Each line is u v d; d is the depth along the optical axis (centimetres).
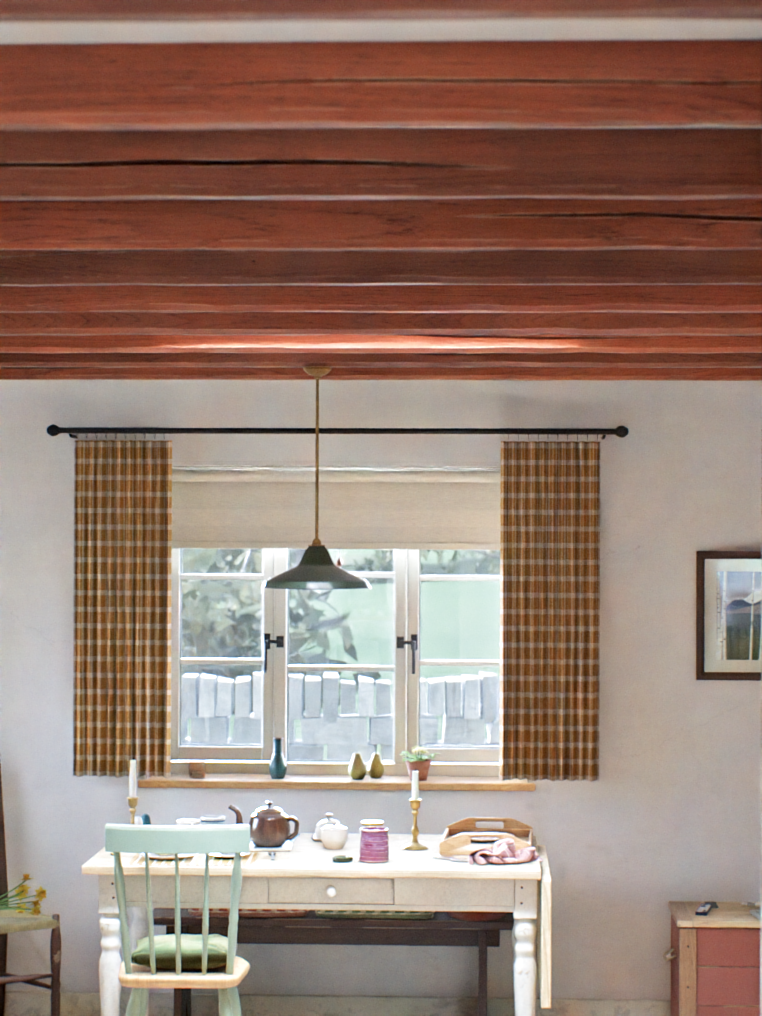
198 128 311.2
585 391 885.7
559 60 304.4
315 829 828.4
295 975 889.3
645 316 644.0
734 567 881.4
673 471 883.9
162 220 445.9
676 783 883.0
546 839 885.2
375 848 773.5
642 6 239.5
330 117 306.8
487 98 304.8
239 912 856.6
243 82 306.5
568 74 304.3
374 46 305.5
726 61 303.7
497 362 779.7
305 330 648.7
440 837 838.3
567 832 884.9
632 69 304.0
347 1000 886.6
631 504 884.5
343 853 796.7
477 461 887.4
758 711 881.7
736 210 440.7
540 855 817.4
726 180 370.9
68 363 786.6
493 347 714.0
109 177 375.5
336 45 305.8
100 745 881.6
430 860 781.0
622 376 847.0
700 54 303.8
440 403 888.2
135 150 375.2
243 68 306.5
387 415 889.1
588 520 876.0
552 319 645.4
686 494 883.5
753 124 307.3
